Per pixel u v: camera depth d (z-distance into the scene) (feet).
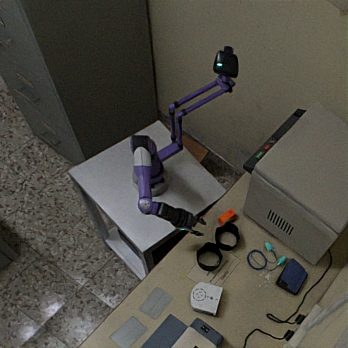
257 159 4.548
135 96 7.095
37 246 6.954
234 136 7.279
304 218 4.539
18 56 5.403
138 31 6.148
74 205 7.343
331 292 4.645
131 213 5.055
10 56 5.547
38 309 6.638
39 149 7.520
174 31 6.111
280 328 4.928
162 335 4.444
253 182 4.575
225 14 5.322
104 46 5.763
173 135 5.055
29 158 7.418
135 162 3.849
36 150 7.500
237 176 8.216
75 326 6.693
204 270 4.926
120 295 7.032
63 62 5.337
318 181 4.436
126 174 5.207
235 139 7.331
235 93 6.387
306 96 5.598
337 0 4.328
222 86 4.701
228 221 5.200
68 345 6.575
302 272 5.075
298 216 4.578
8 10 4.632
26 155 7.423
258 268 5.070
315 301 5.158
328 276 5.320
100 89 6.245
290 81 5.558
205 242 5.048
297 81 5.487
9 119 7.564
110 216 4.976
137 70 6.700
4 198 7.077
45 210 7.185
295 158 4.460
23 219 7.042
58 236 7.095
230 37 5.573
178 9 5.728
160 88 7.460
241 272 5.037
